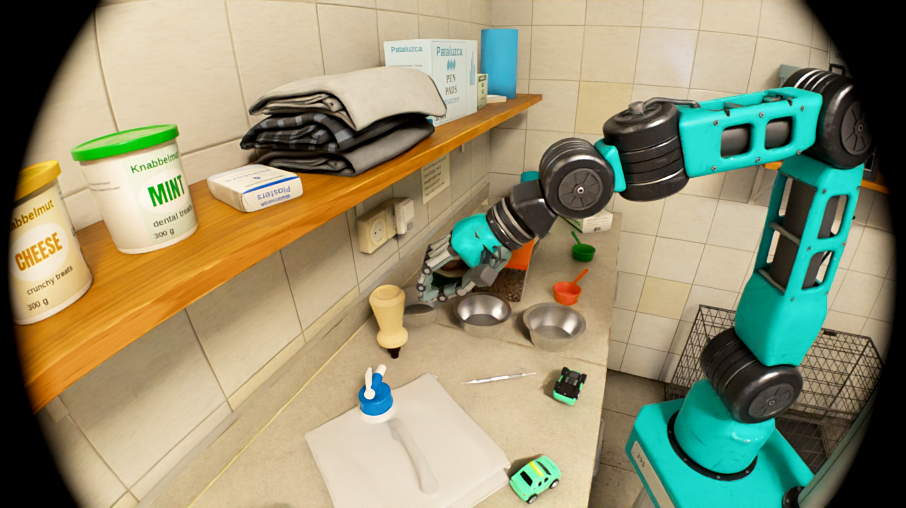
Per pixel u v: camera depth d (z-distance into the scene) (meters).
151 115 0.439
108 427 0.444
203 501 0.567
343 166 0.503
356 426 0.665
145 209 0.307
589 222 1.391
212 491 0.583
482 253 0.430
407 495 0.544
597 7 1.301
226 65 0.520
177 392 0.541
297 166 0.514
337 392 0.778
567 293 1.068
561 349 0.859
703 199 1.468
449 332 0.936
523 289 1.095
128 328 0.245
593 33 1.348
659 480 0.604
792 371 0.482
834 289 1.395
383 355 0.871
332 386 0.792
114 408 0.451
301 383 0.783
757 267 0.495
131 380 0.471
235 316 0.625
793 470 0.569
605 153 0.374
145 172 0.297
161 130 0.316
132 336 0.249
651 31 1.271
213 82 0.508
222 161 0.550
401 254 1.129
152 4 0.399
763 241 0.475
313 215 0.404
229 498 0.575
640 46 1.308
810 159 0.383
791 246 0.431
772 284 0.468
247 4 0.524
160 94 0.443
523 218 0.411
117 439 0.457
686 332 1.760
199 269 0.295
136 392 0.480
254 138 0.540
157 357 0.504
